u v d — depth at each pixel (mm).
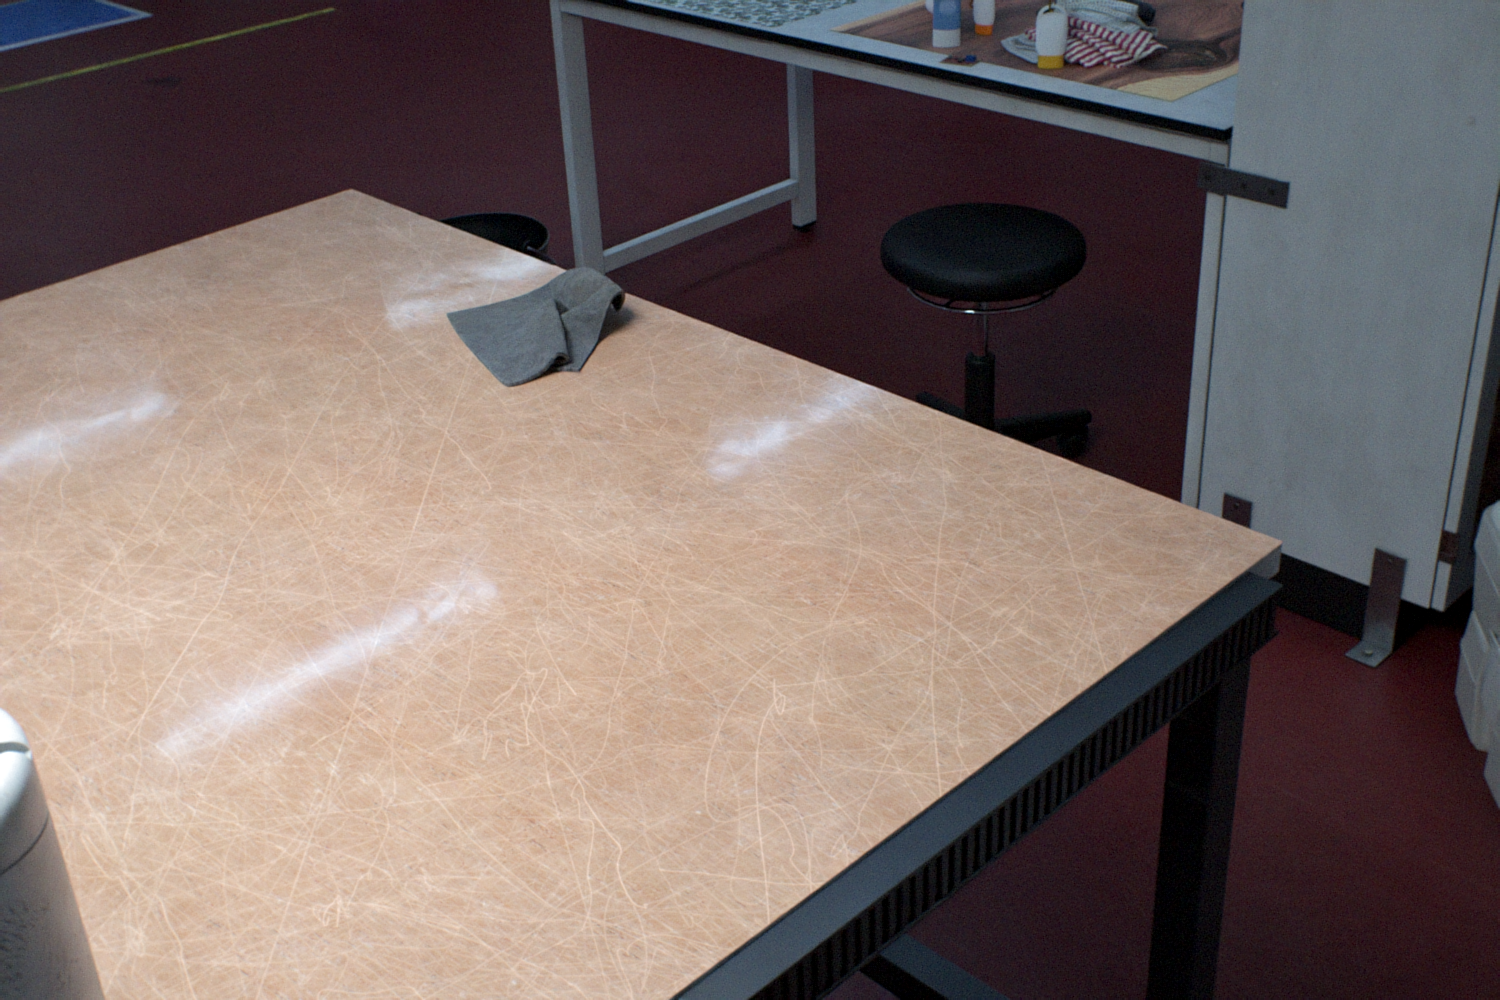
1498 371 2473
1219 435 2793
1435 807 2396
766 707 1217
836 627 1299
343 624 1332
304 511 1488
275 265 1987
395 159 5026
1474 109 2306
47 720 1241
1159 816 2405
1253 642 1323
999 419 3164
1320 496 2699
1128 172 4659
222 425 1638
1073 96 2755
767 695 1229
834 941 1032
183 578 1401
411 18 6440
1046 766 1152
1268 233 2595
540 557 1405
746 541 1413
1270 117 2523
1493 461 2770
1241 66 2526
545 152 5021
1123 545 1382
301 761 1187
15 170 5093
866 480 1492
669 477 1512
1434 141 2361
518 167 4916
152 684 1274
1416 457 2556
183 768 1186
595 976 1001
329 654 1298
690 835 1103
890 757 1163
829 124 5130
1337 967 2147
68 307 1905
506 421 1619
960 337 3797
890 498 1463
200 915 1059
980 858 1126
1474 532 2782
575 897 1059
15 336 1842
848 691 1229
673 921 1037
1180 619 1291
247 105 5562
